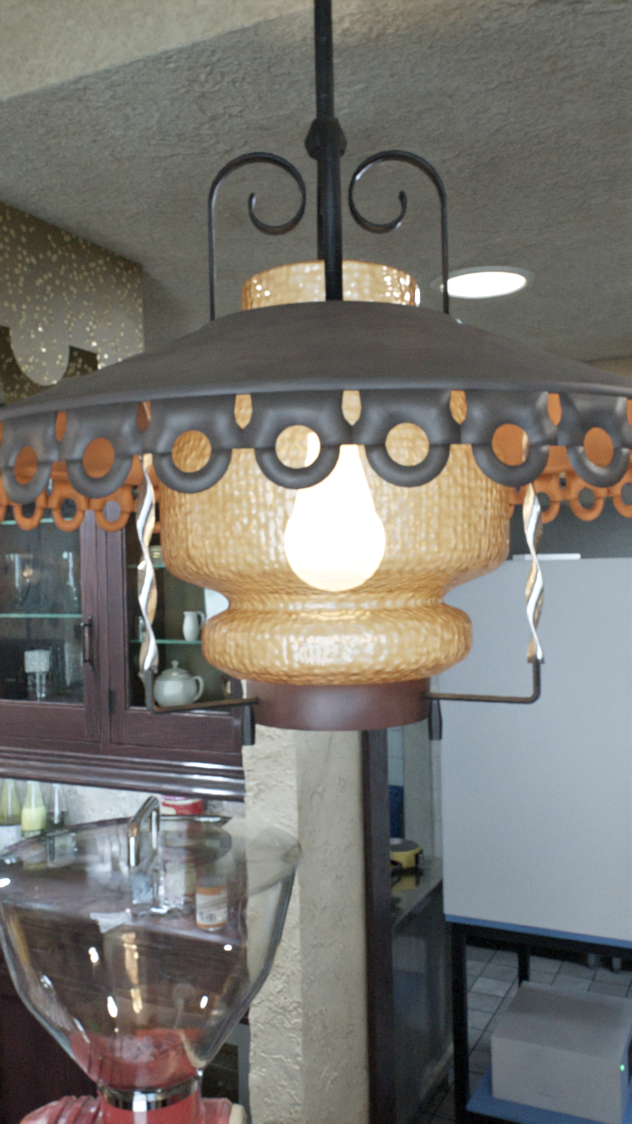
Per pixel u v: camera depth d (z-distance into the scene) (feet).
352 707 1.650
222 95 2.963
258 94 2.962
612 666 8.572
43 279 3.973
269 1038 6.977
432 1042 10.364
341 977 7.480
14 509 2.025
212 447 1.136
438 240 4.346
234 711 7.435
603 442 2.046
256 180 3.623
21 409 1.280
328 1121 7.213
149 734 7.789
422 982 10.115
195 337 1.490
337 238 1.598
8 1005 8.469
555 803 8.805
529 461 1.152
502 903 9.030
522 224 4.163
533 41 2.694
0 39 2.956
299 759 6.910
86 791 9.217
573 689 8.724
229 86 2.909
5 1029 8.486
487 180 3.672
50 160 3.406
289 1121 6.913
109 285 4.371
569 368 1.309
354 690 1.652
